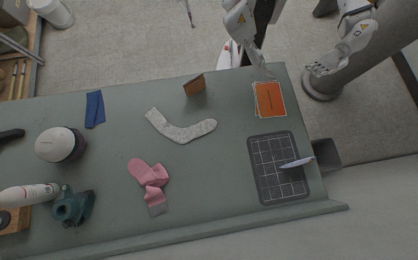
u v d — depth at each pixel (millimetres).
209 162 632
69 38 1843
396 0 884
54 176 614
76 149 577
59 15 1748
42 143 533
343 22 608
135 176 612
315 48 1844
